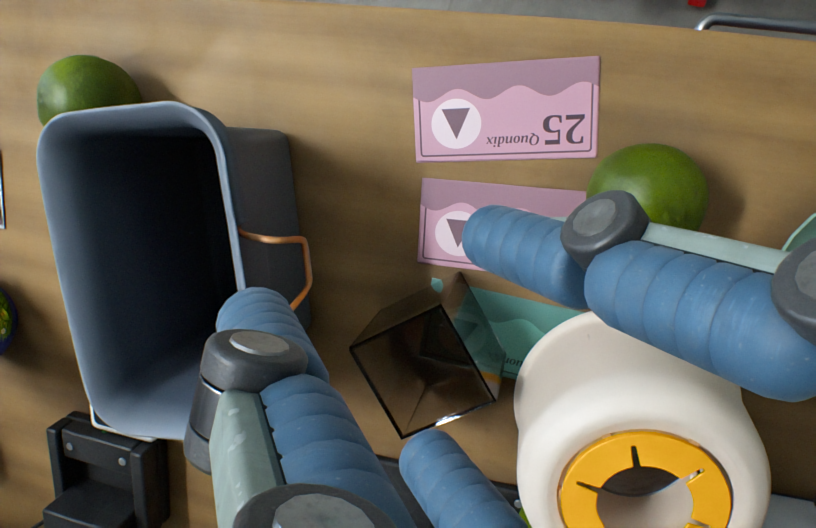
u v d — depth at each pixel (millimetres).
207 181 488
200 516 590
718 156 398
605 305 97
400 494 514
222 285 509
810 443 431
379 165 455
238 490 59
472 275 459
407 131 443
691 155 402
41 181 363
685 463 312
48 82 424
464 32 416
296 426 70
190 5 458
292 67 451
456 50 420
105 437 554
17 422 620
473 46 417
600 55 399
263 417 74
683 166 348
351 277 484
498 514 119
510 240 122
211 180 487
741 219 404
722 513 314
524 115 420
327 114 454
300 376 83
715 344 77
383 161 453
